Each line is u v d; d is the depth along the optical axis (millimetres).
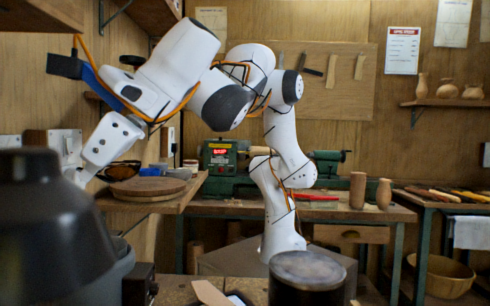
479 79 1968
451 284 1646
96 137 420
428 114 1997
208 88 544
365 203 1718
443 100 1785
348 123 2017
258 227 2100
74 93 763
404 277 1944
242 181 1740
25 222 180
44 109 650
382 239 1580
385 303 1715
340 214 1545
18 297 169
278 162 1068
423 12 1940
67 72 461
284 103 906
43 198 194
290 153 1022
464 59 1959
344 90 1983
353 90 1981
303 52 1968
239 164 2064
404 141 2018
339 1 1948
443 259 1918
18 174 195
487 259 2075
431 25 1946
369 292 1826
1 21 375
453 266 1872
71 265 191
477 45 1949
